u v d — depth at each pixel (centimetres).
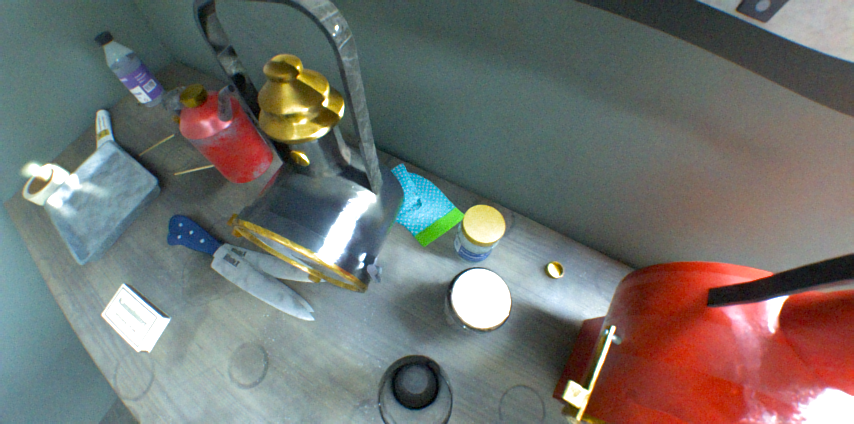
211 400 31.8
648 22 18.9
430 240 43.6
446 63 32.0
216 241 41.1
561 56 24.8
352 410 32.3
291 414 31.7
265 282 39.1
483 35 27.0
